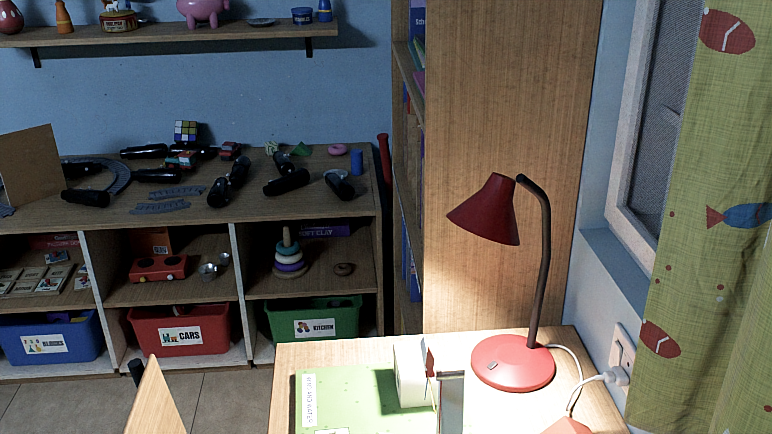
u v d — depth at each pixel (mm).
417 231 1494
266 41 2239
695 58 538
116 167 2243
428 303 1281
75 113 2296
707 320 624
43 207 1995
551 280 1281
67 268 2189
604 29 1049
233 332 2295
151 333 2119
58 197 2055
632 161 1077
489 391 1102
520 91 1100
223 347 2177
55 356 2136
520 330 1245
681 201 593
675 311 633
